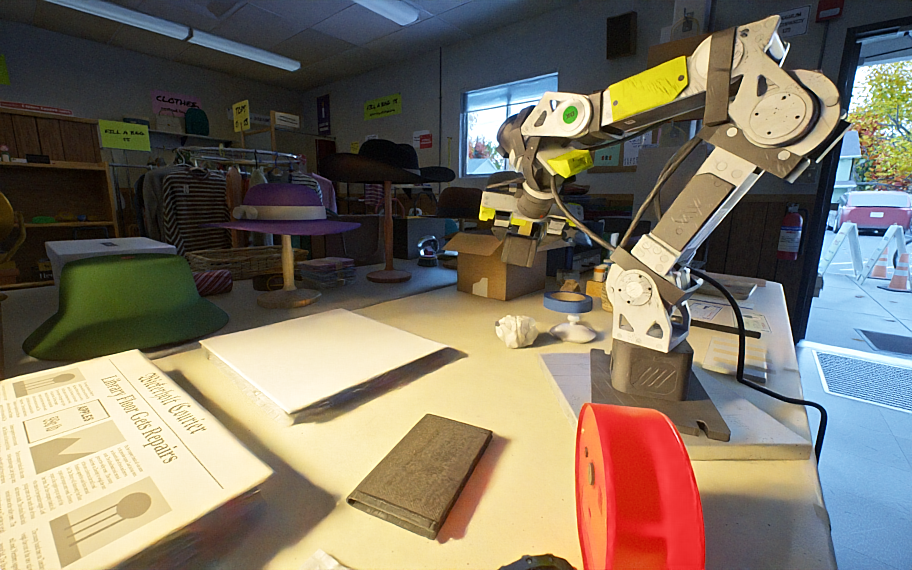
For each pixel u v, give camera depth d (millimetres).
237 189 2457
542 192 527
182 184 2355
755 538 275
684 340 440
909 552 1079
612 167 3305
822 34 2401
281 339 590
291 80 5660
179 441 317
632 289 417
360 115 5426
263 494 307
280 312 795
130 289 589
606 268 1013
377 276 1104
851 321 3279
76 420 344
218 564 248
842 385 2086
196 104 5198
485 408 441
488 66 3980
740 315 458
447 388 486
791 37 2493
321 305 853
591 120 436
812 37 2431
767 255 2715
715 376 535
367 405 442
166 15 3694
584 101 433
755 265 2766
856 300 4034
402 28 3892
